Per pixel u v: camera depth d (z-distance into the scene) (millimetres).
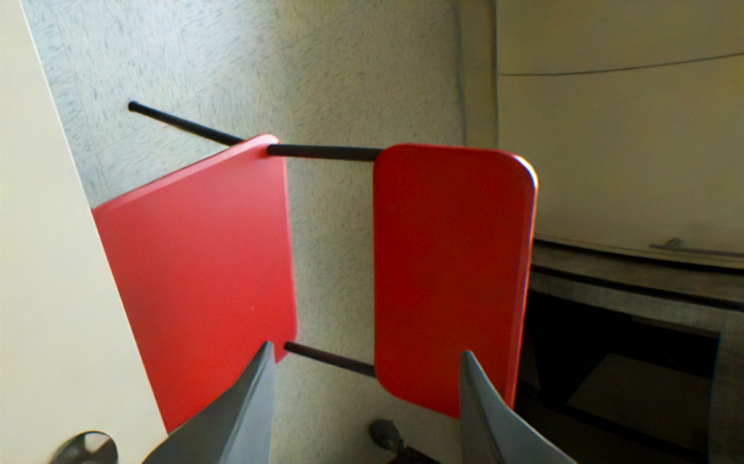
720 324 1608
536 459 129
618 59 1581
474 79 1931
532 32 1676
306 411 1984
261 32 1487
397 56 1775
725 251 1660
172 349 960
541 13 1641
